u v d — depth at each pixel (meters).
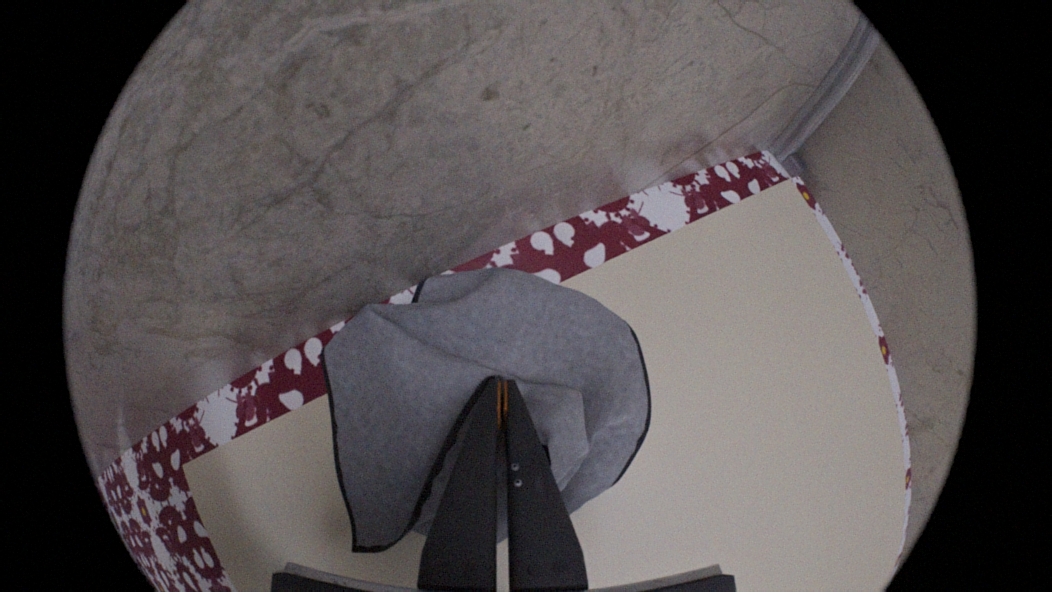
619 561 0.174
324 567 0.162
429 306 0.192
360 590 0.071
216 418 0.184
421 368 0.183
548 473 0.121
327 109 0.083
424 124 0.109
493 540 0.096
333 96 0.080
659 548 0.177
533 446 0.134
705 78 0.143
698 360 0.212
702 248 0.236
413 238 0.171
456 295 0.212
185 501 0.160
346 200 0.122
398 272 0.194
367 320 0.193
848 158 0.205
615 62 0.116
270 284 0.138
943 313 0.138
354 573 0.163
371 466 0.178
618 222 0.239
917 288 0.171
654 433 0.198
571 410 0.170
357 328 0.194
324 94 0.077
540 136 0.144
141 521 0.138
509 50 0.094
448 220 0.172
